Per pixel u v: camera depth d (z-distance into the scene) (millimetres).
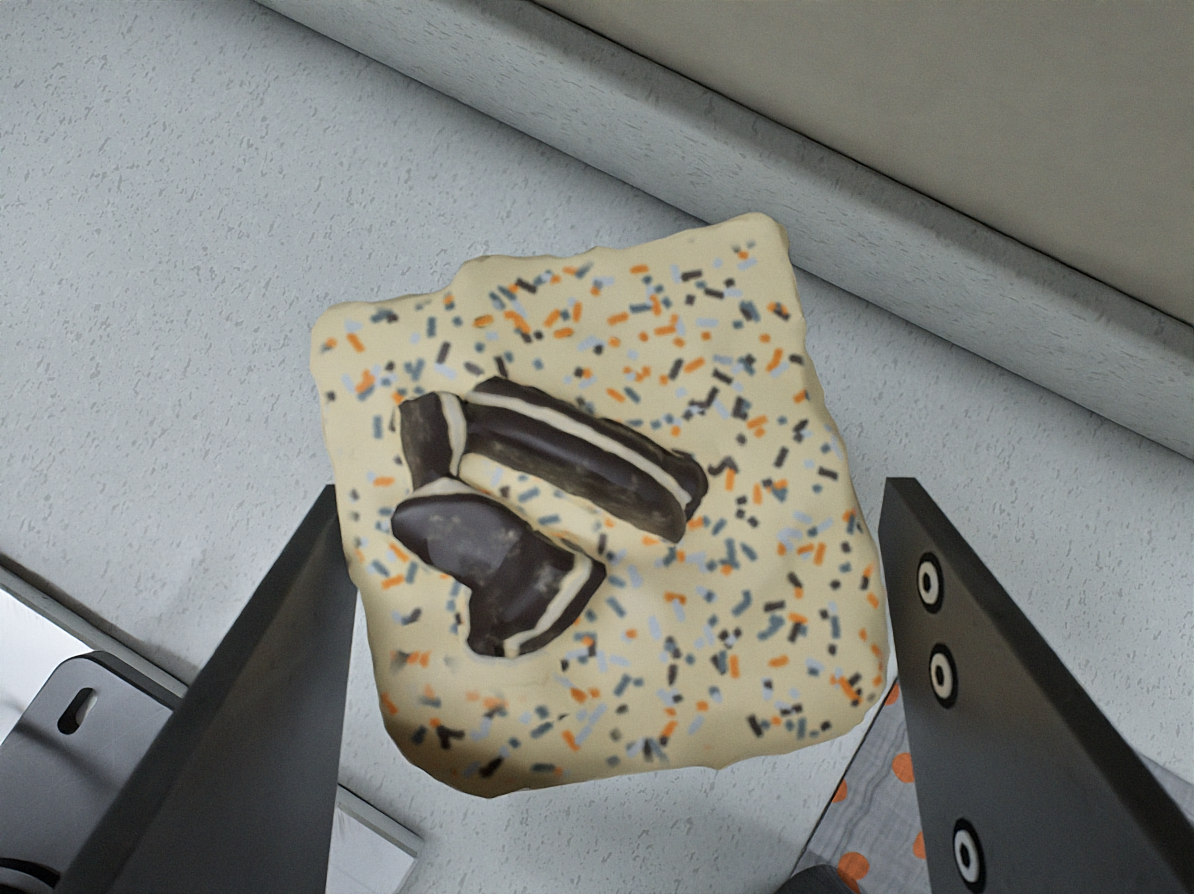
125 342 286
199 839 75
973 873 93
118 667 254
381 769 277
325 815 108
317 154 299
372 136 301
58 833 244
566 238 302
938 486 302
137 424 283
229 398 286
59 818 244
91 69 296
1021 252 250
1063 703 77
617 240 303
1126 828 66
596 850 279
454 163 302
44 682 257
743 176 261
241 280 291
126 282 288
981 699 91
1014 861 84
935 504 113
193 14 301
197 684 82
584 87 254
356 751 277
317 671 106
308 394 289
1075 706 77
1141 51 173
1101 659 299
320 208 296
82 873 62
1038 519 303
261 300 291
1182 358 251
